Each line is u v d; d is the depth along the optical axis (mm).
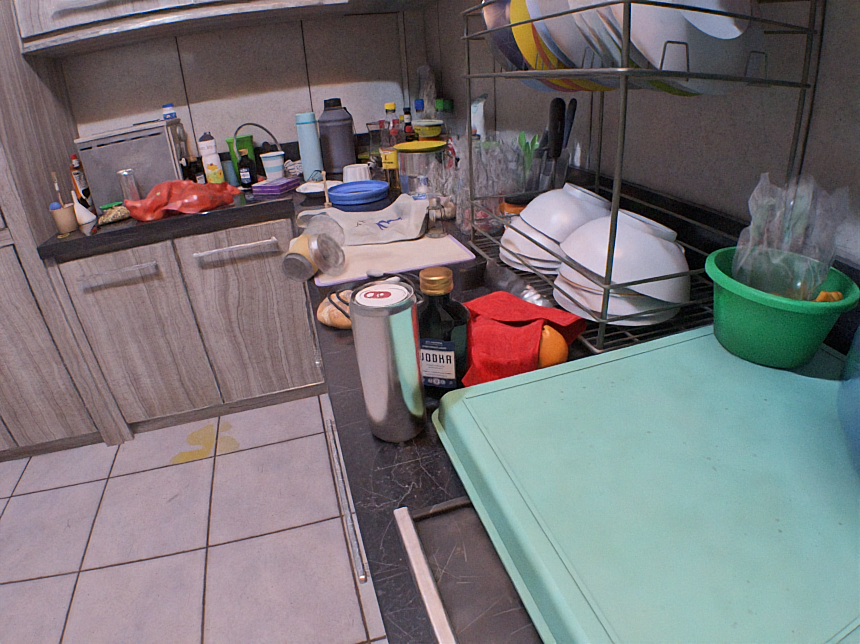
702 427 371
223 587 1126
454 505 362
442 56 1676
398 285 410
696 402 400
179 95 1692
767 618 224
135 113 1664
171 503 1382
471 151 800
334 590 1122
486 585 305
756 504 296
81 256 1331
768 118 562
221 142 1829
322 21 1732
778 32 461
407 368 405
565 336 569
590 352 564
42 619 998
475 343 562
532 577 280
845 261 495
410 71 1851
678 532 285
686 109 699
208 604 1080
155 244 1381
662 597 247
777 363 429
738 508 295
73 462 1545
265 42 1704
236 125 1818
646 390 421
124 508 1359
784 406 383
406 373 406
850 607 218
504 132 1346
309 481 1461
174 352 1558
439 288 437
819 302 375
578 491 325
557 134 886
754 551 264
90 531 1273
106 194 1522
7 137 1111
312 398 1851
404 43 1798
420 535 345
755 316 416
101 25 1248
